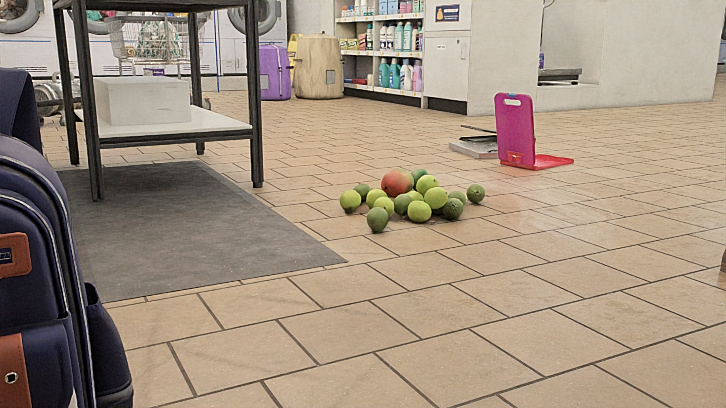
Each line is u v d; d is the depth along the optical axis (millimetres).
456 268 1503
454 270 1490
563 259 1569
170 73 6550
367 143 3345
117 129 2130
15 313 579
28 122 757
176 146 3222
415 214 1851
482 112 4598
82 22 1929
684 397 963
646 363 1064
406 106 5270
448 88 4720
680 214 1985
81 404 631
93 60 6188
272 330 1177
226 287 1382
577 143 3369
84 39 1941
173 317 1231
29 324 588
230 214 1922
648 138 3551
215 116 2512
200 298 1322
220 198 2117
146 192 2196
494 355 1087
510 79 4652
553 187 2347
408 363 1058
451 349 1107
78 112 2623
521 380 1007
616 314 1254
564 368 1045
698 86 5672
